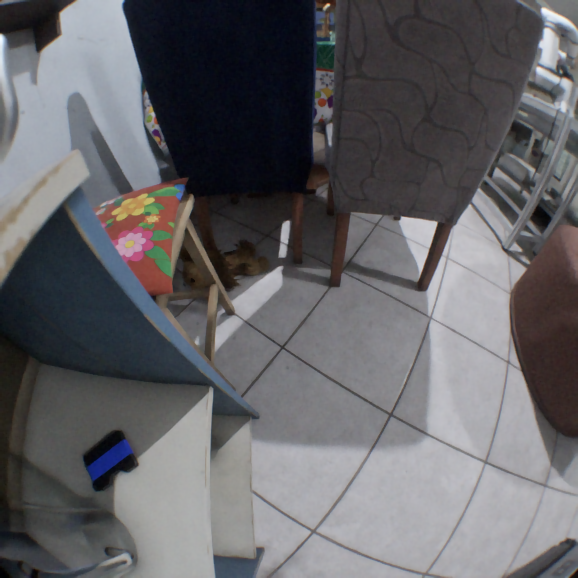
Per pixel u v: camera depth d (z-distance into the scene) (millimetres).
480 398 538
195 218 1167
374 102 371
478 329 695
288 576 274
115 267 111
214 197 1299
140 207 335
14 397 182
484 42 176
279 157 622
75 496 143
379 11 201
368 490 428
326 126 783
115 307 133
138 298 134
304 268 909
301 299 817
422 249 968
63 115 291
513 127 2200
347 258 938
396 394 590
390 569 257
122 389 263
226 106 472
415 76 296
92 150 434
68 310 134
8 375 183
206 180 686
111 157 524
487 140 366
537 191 653
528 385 519
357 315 767
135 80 533
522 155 1988
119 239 281
